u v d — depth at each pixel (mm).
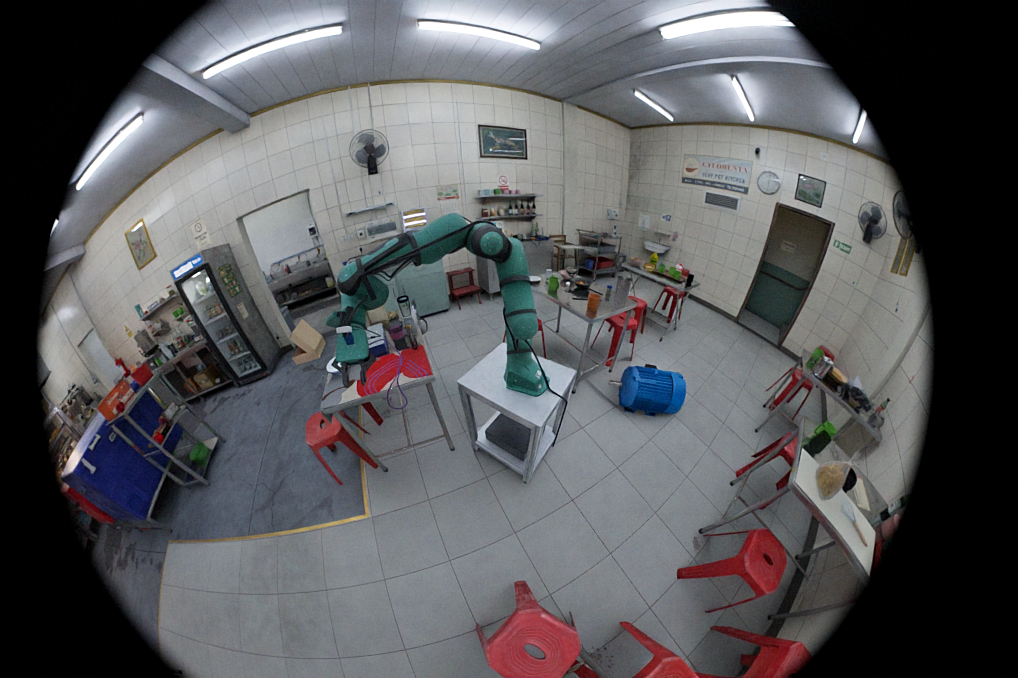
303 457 1387
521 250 672
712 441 1193
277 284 3770
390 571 826
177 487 821
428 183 2436
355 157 1873
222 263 1508
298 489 1163
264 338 2283
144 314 1067
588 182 3242
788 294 1962
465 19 669
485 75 1600
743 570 314
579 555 857
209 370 1877
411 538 993
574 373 1042
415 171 2279
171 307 1398
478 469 1356
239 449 1353
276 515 968
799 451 374
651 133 2471
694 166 2156
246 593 472
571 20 606
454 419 1702
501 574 828
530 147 2576
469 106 1958
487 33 828
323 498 1141
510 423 1353
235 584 482
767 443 985
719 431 1237
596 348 2280
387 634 541
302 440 1519
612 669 329
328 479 1262
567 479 1237
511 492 1213
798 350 1521
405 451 1481
